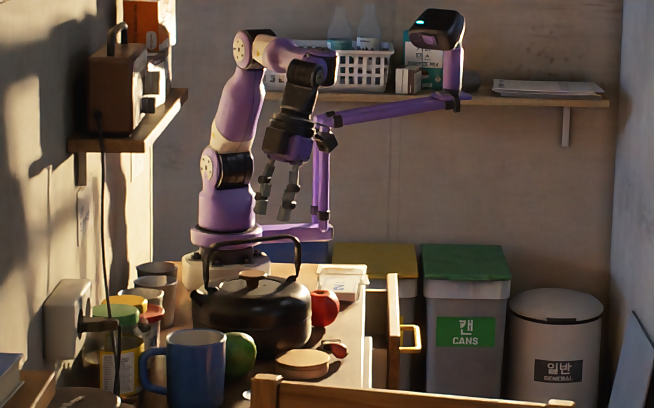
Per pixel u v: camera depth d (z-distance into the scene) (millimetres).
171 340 2064
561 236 4237
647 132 3729
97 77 1987
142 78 2097
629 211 3958
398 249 4101
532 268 4248
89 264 2176
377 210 4194
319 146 2383
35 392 1046
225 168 2578
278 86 3898
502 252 4107
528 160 4194
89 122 1997
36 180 1813
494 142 4180
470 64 4138
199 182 4153
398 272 3869
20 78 1718
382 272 3864
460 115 4161
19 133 1719
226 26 4083
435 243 4220
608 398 4227
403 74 3910
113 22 2333
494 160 4188
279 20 4088
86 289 1940
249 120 2551
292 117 2340
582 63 4155
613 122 4189
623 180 4062
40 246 1844
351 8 4093
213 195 2592
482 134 4174
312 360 2198
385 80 3967
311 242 4146
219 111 2556
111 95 1992
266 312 2234
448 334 3914
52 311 1862
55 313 1863
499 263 3991
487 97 3911
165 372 2191
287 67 2298
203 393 2031
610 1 4129
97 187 2226
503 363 4292
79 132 2034
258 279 2290
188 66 4096
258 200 2316
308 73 2285
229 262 2606
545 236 4234
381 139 4160
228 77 4107
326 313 2396
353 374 2209
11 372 1038
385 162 4172
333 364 2251
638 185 3836
